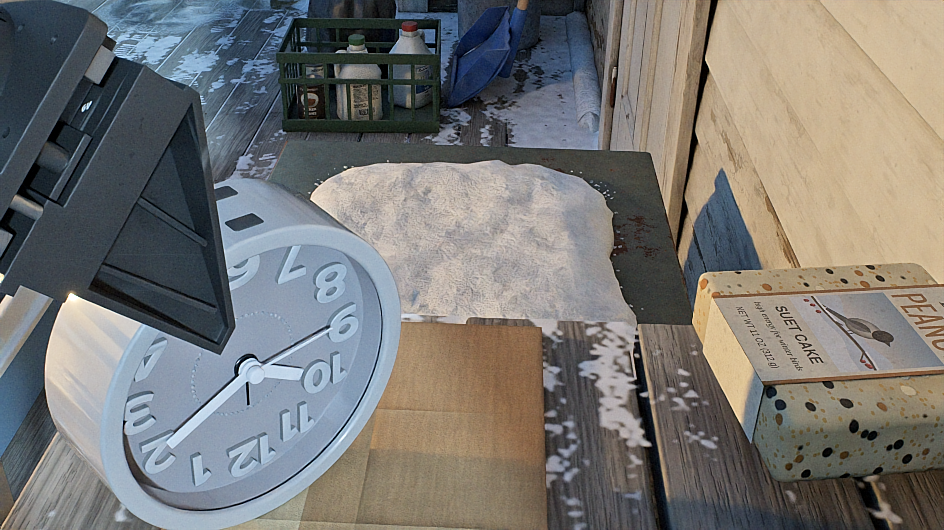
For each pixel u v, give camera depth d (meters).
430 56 2.534
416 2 3.537
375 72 2.615
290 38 2.704
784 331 0.415
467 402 0.465
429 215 0.979
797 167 0.910
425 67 2.730
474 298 0.850
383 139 2.610
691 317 0.884
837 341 0.409
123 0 3.647
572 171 1.131
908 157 0.658
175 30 3.355
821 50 0.850
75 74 0.243
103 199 0.262
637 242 0.996
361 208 0.994
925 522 0.409
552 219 0.966
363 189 1.027
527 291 0.853
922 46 0.637
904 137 0.669
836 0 0.804
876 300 0.437
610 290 0.884
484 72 2.740
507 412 0.459
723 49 1.235
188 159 0.292
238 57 3.133
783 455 0.373
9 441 1.568
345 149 1.173
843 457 0.376
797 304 0.433
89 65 0.245
